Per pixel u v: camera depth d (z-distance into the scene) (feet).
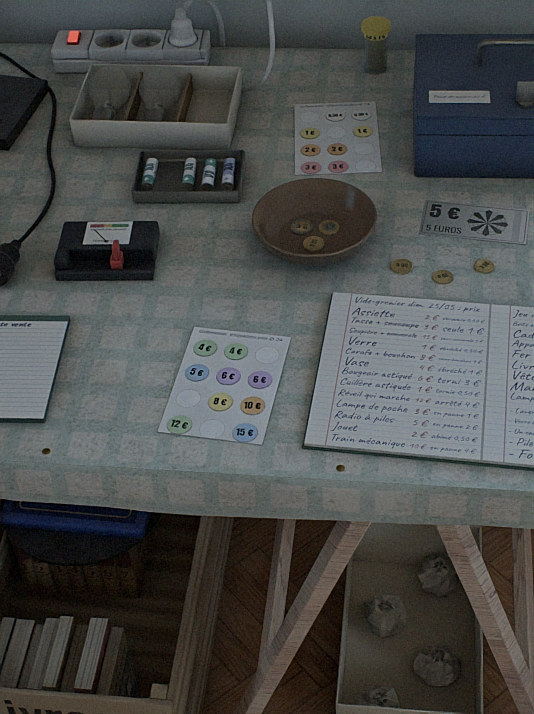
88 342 4.269
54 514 5.934
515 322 4.201
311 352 4.181
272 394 4.047
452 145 4.706
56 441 3.954
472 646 6.106
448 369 4.061
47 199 4.853
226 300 4.386
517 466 3.779
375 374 4.061
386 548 6.395
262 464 3.844
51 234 4.697
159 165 4.958
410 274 4.435
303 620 4.815
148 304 4.391
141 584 6.436
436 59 4.897
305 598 4.756
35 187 4.912
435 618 6.230
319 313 4.314
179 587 6.419
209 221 4.705
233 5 5.530
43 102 5.339
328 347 4.161
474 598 4.576
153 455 3.892
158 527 6.700
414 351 4.127
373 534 6.322
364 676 6.019
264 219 4.596
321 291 4.395
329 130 5.080
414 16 5.465
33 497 3.998
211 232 4.658
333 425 3.913
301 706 5.933
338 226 4.598
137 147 5.060
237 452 3.884
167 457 3.883
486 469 3.786
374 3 5.443
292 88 5.320
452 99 4.692
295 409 4.000
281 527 5.803
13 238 4.692
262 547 6.604
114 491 3.935
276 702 5.955
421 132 4.676
